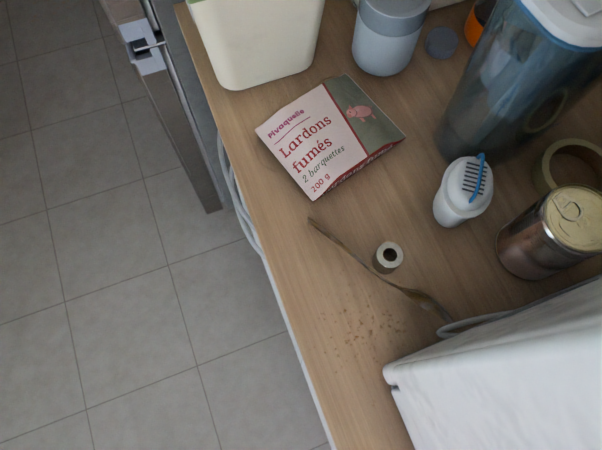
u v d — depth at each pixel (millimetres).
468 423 252
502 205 548
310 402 1293
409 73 617
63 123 1611
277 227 532
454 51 625
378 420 458
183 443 1248
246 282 1416
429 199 549
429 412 322
